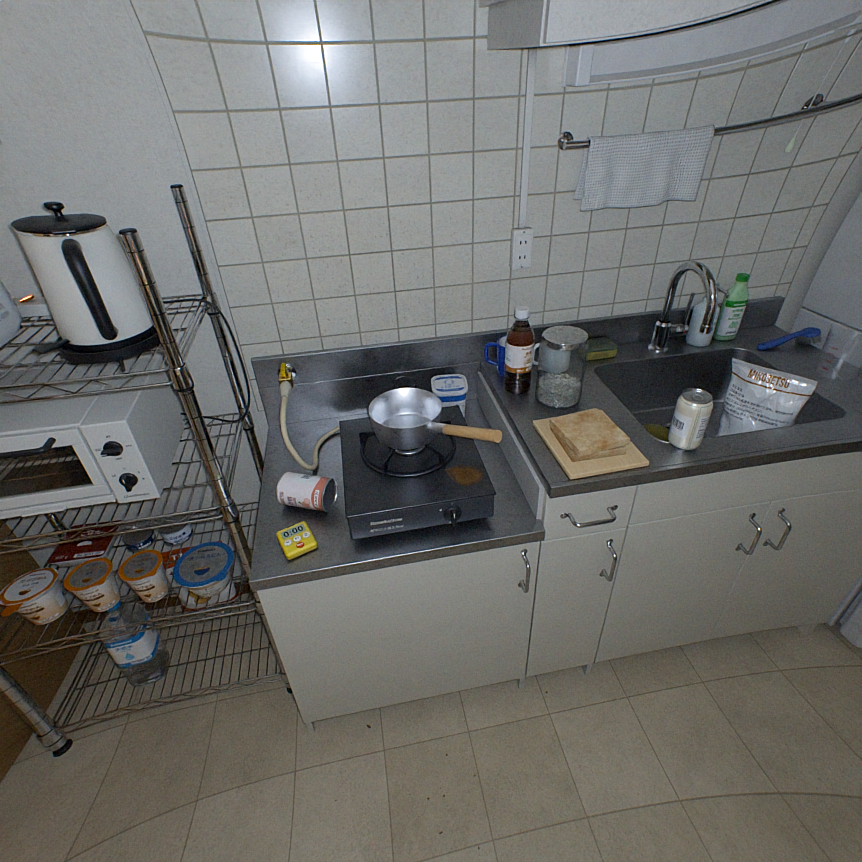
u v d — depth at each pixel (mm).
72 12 961
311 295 1280
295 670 1231
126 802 1350
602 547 1186
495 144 1167
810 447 1096
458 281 1329
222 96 1032
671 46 1064
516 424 1201
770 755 1375
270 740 1422
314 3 985
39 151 1041
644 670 1539
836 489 1219
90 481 1058
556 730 1413
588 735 1401
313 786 1331
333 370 1384
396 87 1073
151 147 1057
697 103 1201
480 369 1464
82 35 972
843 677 1535
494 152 1176
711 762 1354
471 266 1313
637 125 1200
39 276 880
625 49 1049
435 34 1038
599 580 1255
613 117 1181
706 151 1168
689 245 1392
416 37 1035
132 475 1056
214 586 1272
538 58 1092
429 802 1293
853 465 1179
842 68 1239
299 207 1165
